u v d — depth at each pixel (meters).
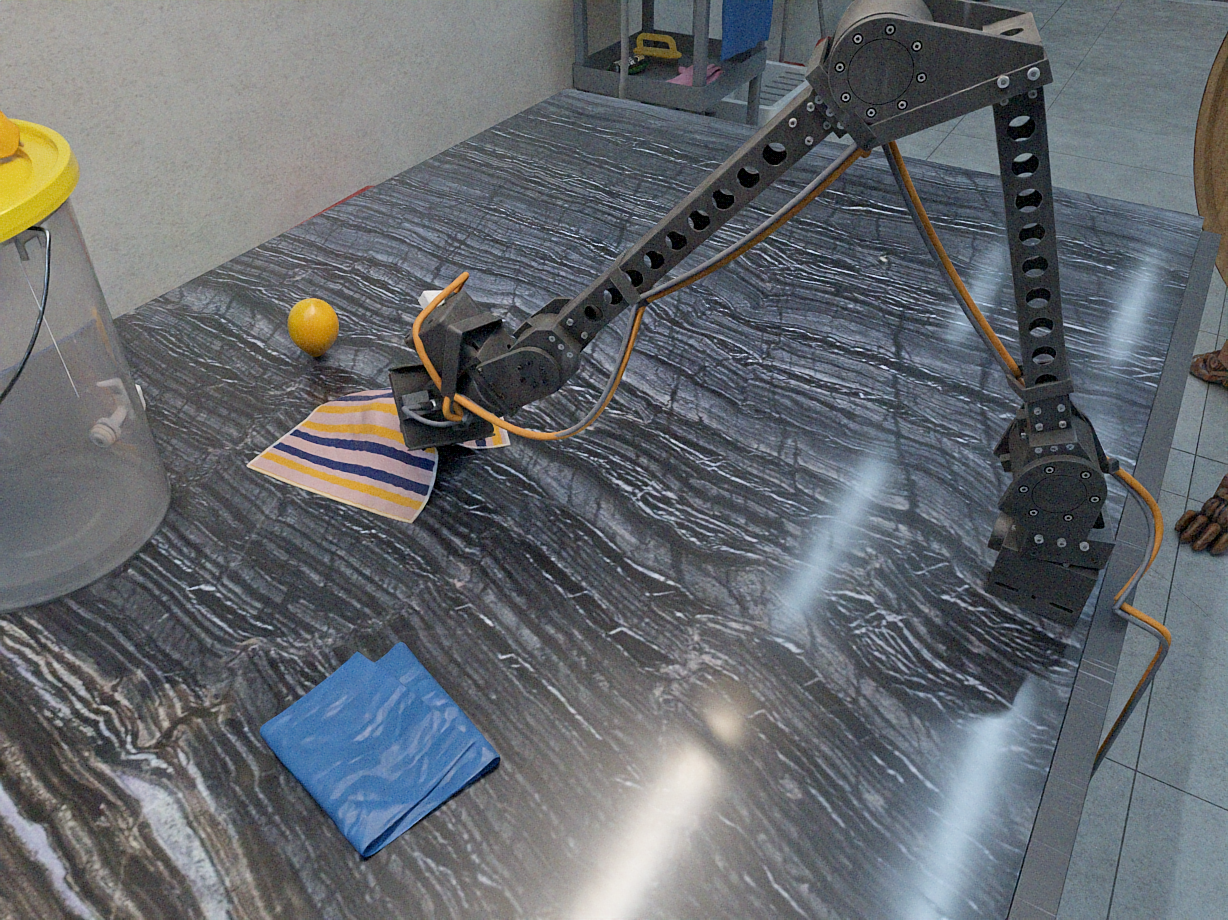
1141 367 1.177
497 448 1.066
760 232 0.692
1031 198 0.681
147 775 0.745
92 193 1.696
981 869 0.677
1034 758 0.747
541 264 1.413
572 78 2.895
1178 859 1.421
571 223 1.522
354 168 2.233
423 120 2.383
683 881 0.673
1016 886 0.670
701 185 0.733
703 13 2.434
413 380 0.950
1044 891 0.667
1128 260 1.399
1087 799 1.501
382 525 0.969
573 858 0.688
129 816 0.718
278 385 1.171
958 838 0.696
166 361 1.217
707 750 0.757
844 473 1.024
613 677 0.815
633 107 1.951
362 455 1.028
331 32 2.040
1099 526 0.821
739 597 0.885
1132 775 1.533
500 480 1.022
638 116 1.908
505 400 0.874
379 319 1.293
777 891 0.667
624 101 1.981
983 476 1.017
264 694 0.805
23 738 0.773
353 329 1.273
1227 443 2.206
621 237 1.480
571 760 0.751
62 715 0.791
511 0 2.523
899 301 1.313
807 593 0.888
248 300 1.339
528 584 0.902
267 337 1.260
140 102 1.717
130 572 0.921
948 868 0.678
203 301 1.339
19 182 0.766
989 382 1.156
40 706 0.798
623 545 0.942
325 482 1.022
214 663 0.832
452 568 0.920
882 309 1.296
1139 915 1.356
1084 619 0.858
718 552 0.932
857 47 0.594
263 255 1.448
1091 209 1.539
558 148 1.777
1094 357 1.196
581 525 0.965
